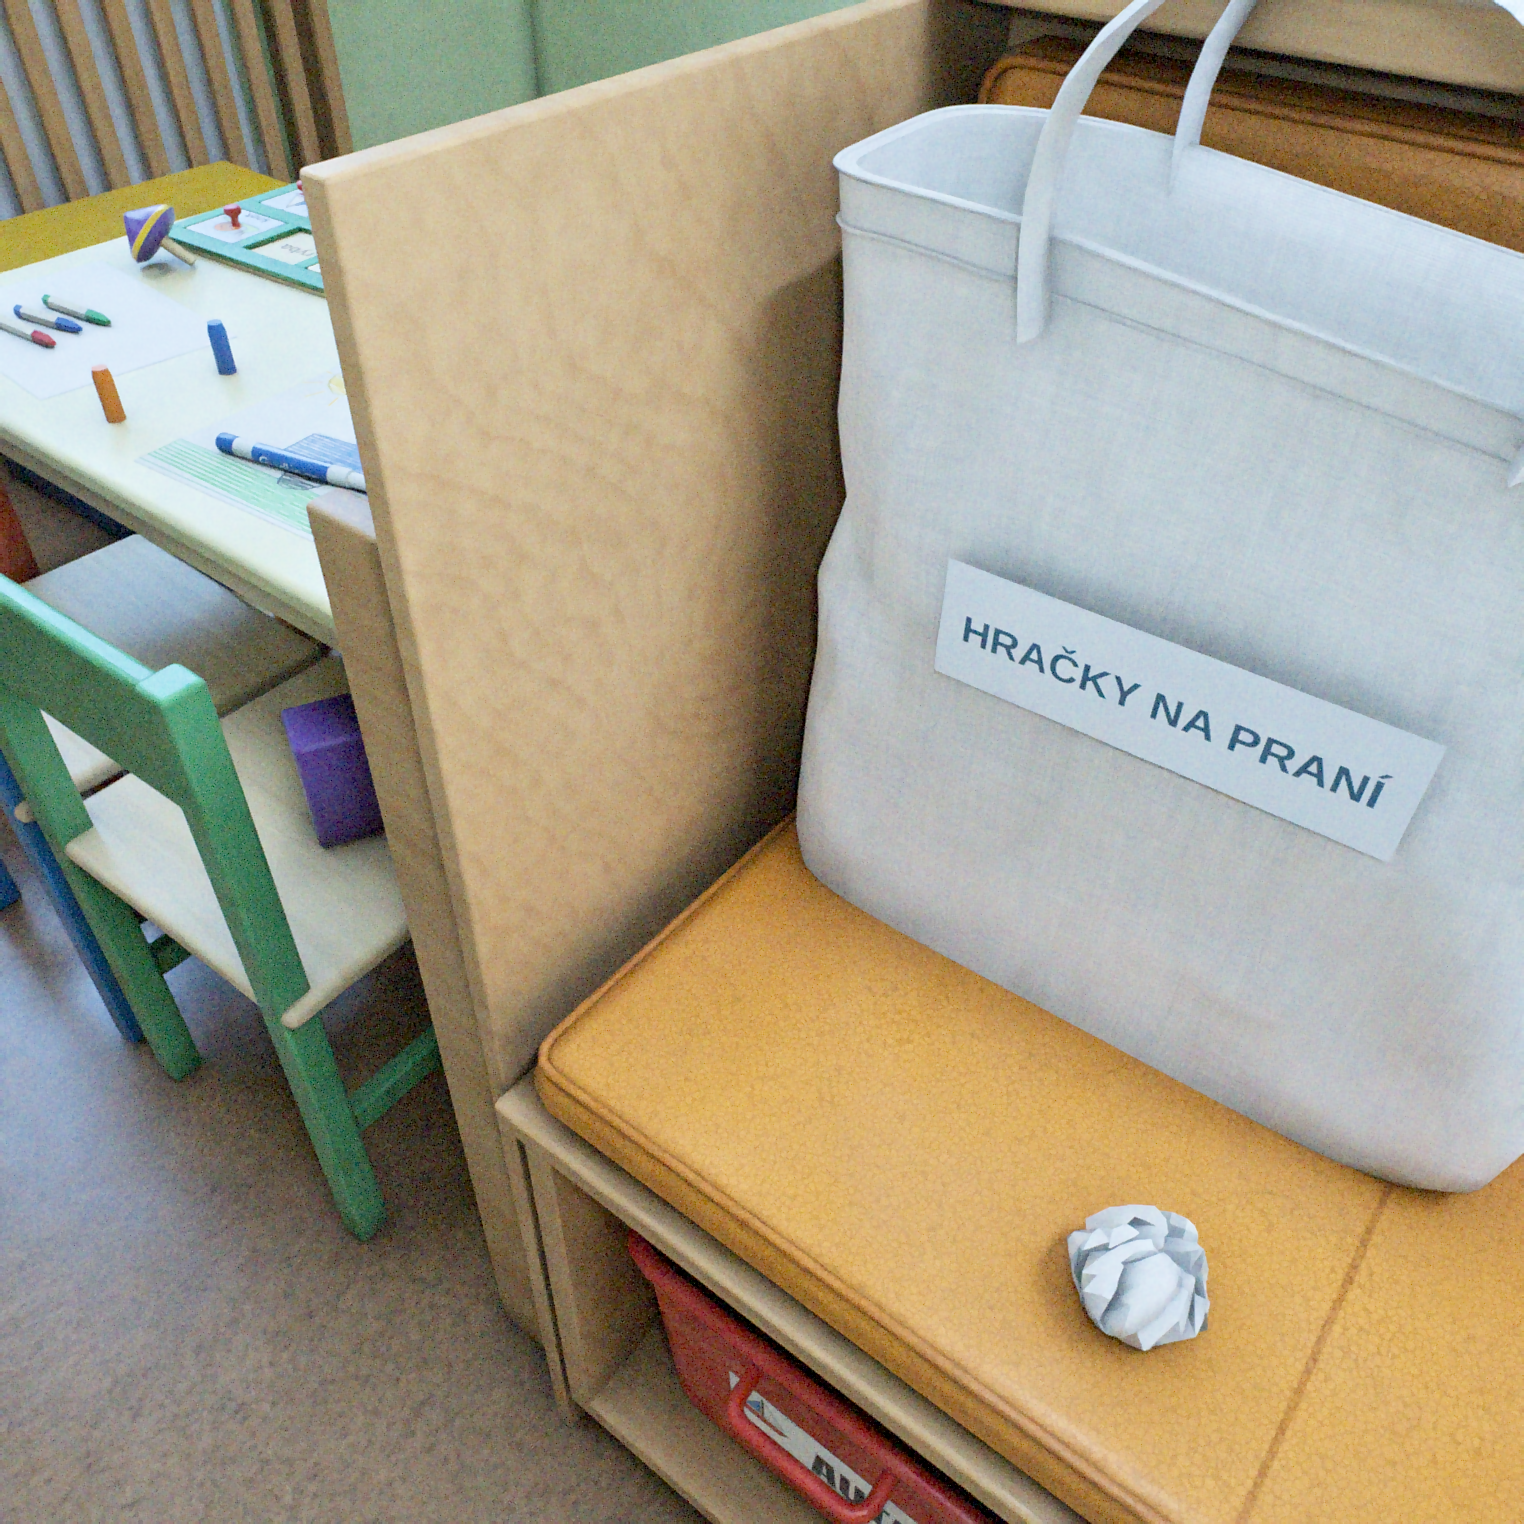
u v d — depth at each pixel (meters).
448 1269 0.939
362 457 0.381
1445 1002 0.442
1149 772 0.466
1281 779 0.422
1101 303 0.384
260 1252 0.946
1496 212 0.426
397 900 0.834
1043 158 0.354
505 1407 0.868
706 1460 0.773
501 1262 0.849
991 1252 0.488
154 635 1.042
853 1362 0.500
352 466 0.813
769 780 0.676
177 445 0.829
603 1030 0.560
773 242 0.481
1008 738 0.494
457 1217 0.969
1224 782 0.437
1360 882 0.436
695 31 2.268
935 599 0.479
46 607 0.677
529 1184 0.653
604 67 2.431
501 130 0.360
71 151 1.747
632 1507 0.824
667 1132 0.526
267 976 0.743
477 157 0.357
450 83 2.394
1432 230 0.413
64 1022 1.096
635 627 0.516
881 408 0.453
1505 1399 0.451
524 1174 0.644
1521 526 0.353
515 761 0.490
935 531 0.463
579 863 0.559
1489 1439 0.441
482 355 0.389
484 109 2.479
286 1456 0.843
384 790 0.565
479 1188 0.792
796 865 0.637
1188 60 0.484
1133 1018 0.545
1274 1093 0.516
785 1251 0.490
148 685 0.614
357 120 2.274
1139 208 0.458
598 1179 0.557
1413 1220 0.501
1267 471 0.385
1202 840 0.467
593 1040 0.556
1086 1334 0.465
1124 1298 0.441
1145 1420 0.443
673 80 0.404
